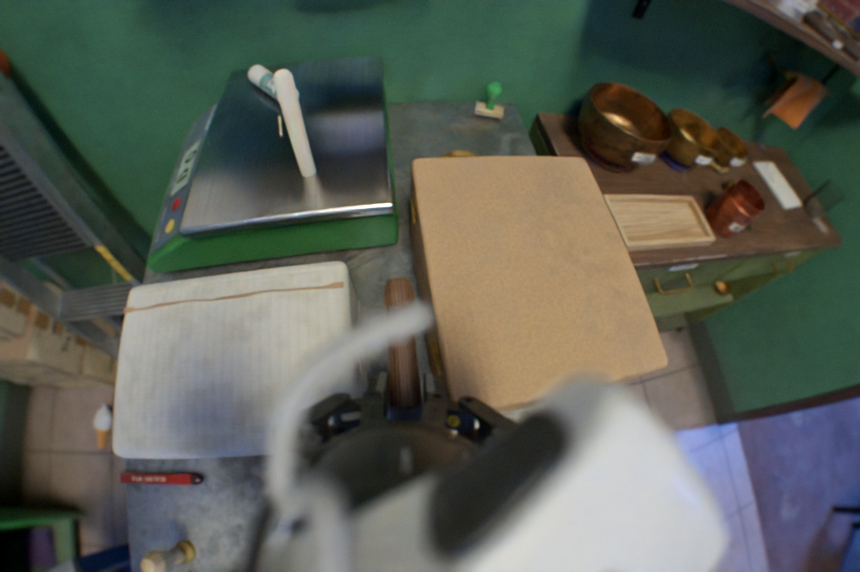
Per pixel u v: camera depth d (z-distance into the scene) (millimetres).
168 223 341
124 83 370
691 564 55
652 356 288
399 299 250
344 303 303
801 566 990
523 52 518
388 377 236
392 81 529
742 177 697
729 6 435
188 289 279
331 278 308
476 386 256
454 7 428
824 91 539
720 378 1251
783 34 478
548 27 478
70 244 469
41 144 321
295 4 370
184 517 268
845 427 1334
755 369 1080
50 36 255
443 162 346
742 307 1131
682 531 53
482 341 272
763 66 558
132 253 573
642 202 571
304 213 321
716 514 60
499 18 455
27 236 412
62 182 374
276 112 376
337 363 68
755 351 1080
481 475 60
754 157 757
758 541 1040
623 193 583
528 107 634
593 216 346
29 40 242
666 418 1237
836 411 1369
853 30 364
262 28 386
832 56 354
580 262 318
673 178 632
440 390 230
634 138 494
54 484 739
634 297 311
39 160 321
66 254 640
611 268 321
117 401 225
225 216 305
